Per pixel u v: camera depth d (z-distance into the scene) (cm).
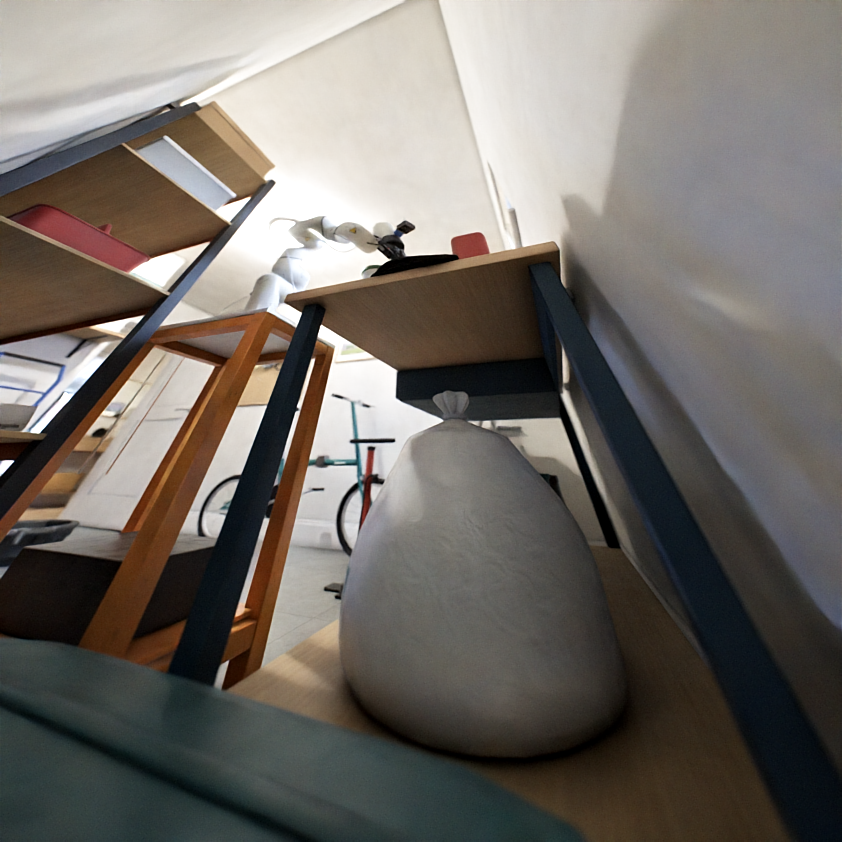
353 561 42.6
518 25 42.3
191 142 118.9
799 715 19.5
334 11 64.2
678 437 35.2
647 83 20.6
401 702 29.7
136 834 15.1
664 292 27.5
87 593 42.6
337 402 244.1
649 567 84.7
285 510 60.8
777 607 26.4
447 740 27.6
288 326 77.5
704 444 29.6
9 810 16.1
